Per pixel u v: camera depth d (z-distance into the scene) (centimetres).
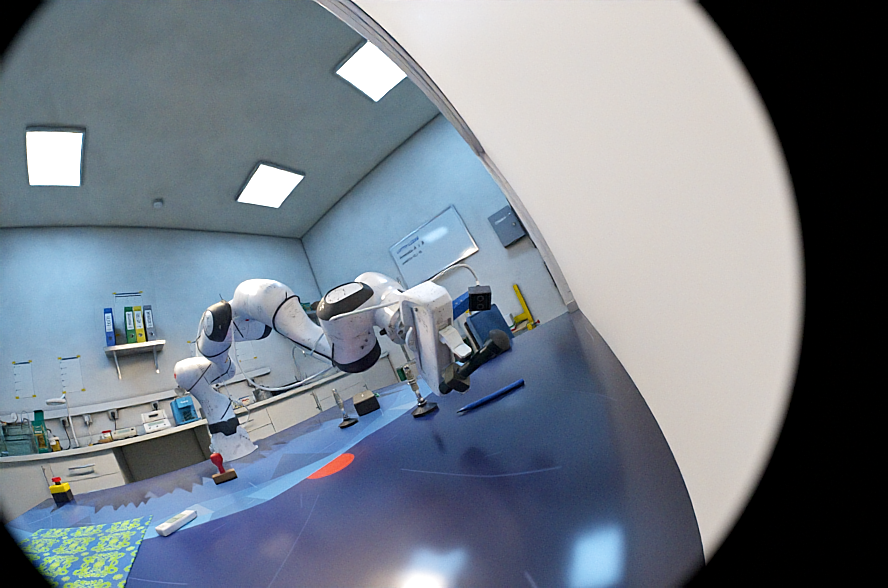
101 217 166.8
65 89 53.4
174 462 142.4
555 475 15.0
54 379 95.4
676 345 6.6
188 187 209.9
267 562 15.3
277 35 119.2
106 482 69.4
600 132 6.3
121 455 105.9
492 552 10.5
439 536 14.8
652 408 12.1
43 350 94.5
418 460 32.4
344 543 17.5
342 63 159.4
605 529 6.6
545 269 206.8
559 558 6.8
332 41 139.8
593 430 17.1
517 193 77.1
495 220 224.9
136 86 95.7
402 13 16.1
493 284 238.2
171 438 151.7
